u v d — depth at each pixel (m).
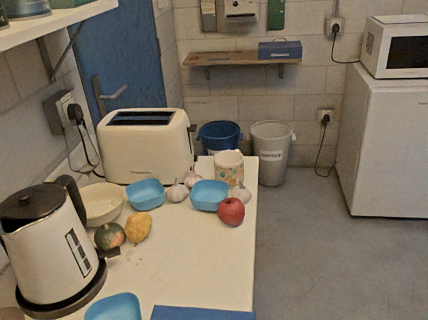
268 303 1.686
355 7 2.092
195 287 0.711
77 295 0.681
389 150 1.875
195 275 0.737
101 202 0.934
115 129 0.950
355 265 1.850
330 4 2.102
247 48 2.298
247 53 2.221
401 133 1.818
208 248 0.802
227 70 2.391
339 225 2.121
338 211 2.232
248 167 1.091
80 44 1.139
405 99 1.725
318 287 1.746
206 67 2.394
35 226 0.596
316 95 2.399
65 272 0.650
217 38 2.291
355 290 1.717
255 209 0.912
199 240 0.827
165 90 2.099
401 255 1.888
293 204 2.322
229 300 0.679
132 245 0.827
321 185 2.485
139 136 0.943
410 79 1.818
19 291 0.708
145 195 0.987
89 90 1.200
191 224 0.877
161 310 0.666
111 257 0.747
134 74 1.607
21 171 0.869
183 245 0.816
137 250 0.812
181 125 0.965
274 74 2.363
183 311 0.661
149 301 0.689
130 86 1.561
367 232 2.054
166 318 0.650
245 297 0.682
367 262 1.862
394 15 1.922
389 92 1.719
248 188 0.994
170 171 0.988
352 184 2.094
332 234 2.059
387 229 2.065
